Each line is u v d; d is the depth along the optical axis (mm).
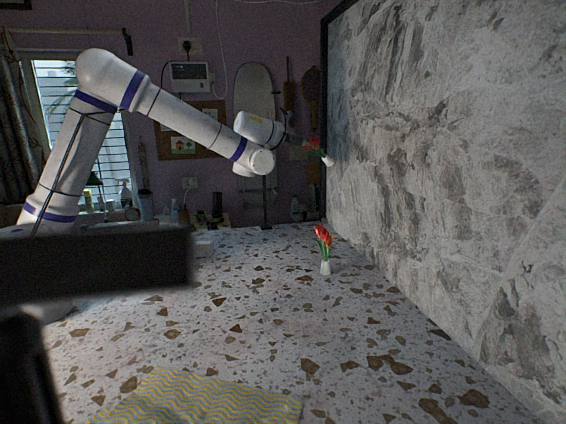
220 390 745
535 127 616
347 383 755
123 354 869
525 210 649
